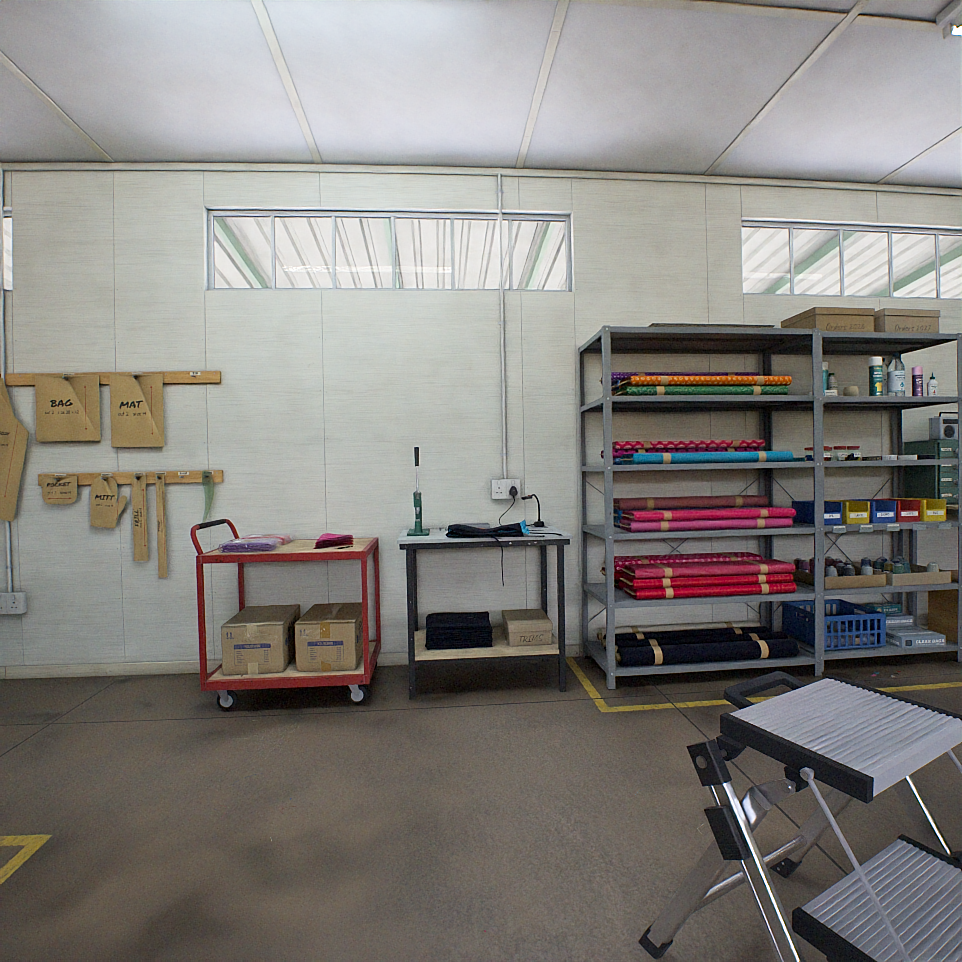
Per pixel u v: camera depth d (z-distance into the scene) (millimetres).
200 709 2580
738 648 2820
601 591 2998
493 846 1596
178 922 1320
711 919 1306
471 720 2432
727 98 2569
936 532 3440
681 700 2590
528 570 3221
